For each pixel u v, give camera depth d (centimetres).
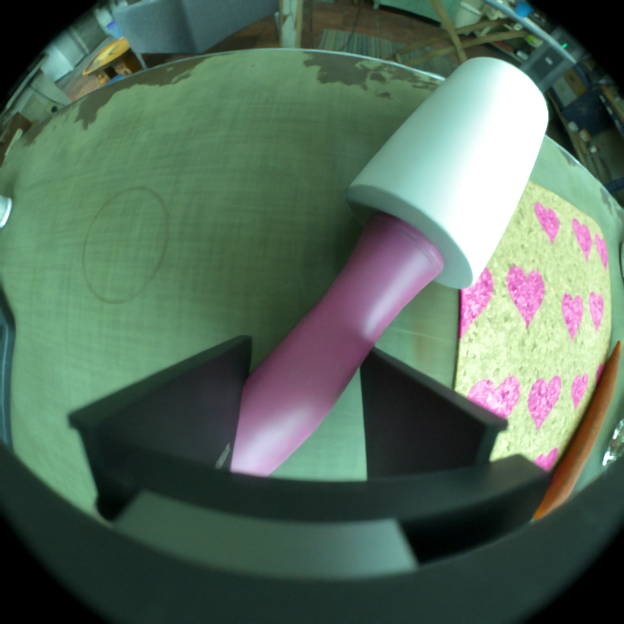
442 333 10.9
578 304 11.5
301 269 10.6
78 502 9.1
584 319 11.6
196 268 10.3
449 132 5.5
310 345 7.6
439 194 5.5
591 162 91.7
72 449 9.4
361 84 11.1
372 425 7.2
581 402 11.5
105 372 9.8
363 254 7.4
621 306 12.6
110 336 9.9
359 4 110.4
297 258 10.6
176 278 10.2
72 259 9.8
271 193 10.6
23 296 9.3
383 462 5.7
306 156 10.7
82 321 9.8
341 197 10.8
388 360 6.8
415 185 5.6
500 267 11.0
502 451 10.9
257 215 10.5
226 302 10.4
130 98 10.1
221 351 5.9
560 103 91.9
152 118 10.2
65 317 9.7
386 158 6.4
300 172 10.7
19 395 9.0
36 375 9.3
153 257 10.2
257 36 102.7
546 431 11.2
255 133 10.6
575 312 11.5
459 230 5.6
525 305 11.1
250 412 7.7
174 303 10.2
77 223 9.8
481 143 5.2
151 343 10.1
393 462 5.1
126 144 10.1
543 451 11.1
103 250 10.0
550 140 12.4
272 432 7.8
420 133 5.9
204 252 10.3
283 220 10.6
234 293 10.4
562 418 11.3
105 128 10.0
